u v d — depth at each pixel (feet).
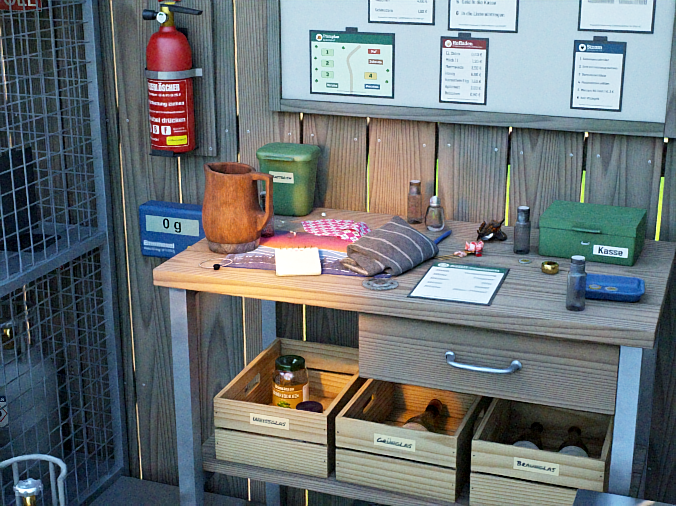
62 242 9.328
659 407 8.501
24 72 9.506
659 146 7.938
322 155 8.872
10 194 9.289
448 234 8.108
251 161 9.106
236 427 7.923
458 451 7.410
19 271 8.610
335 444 7.895
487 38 8.077
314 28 8.526
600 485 7.078
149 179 9.496
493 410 7.742
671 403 8.458
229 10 8.790
